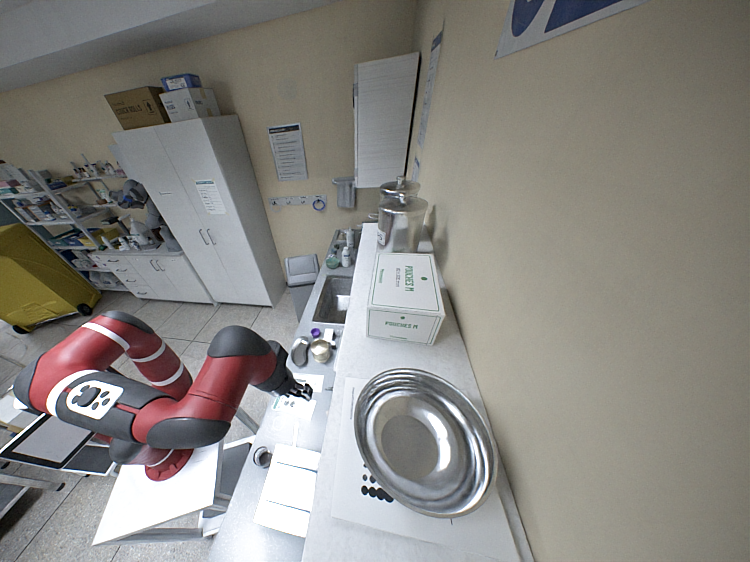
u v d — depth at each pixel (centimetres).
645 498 11.5
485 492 16.4
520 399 21.3
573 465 15.5
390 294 34.2
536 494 18.6
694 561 9.7
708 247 9.9
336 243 219.3
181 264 257.6
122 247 271.3
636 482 11.9
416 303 32.1
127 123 174.9
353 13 141.5
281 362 48.1
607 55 15.0
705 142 10.2
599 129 15.2
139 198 205.3
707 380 9.7
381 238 49.7
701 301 10.0
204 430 30.2
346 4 139.6
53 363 42.5
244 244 221.8
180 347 256.4
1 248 241.9
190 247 240.9
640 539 11.6
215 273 261.3
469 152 37.8
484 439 19.5
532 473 19.2
